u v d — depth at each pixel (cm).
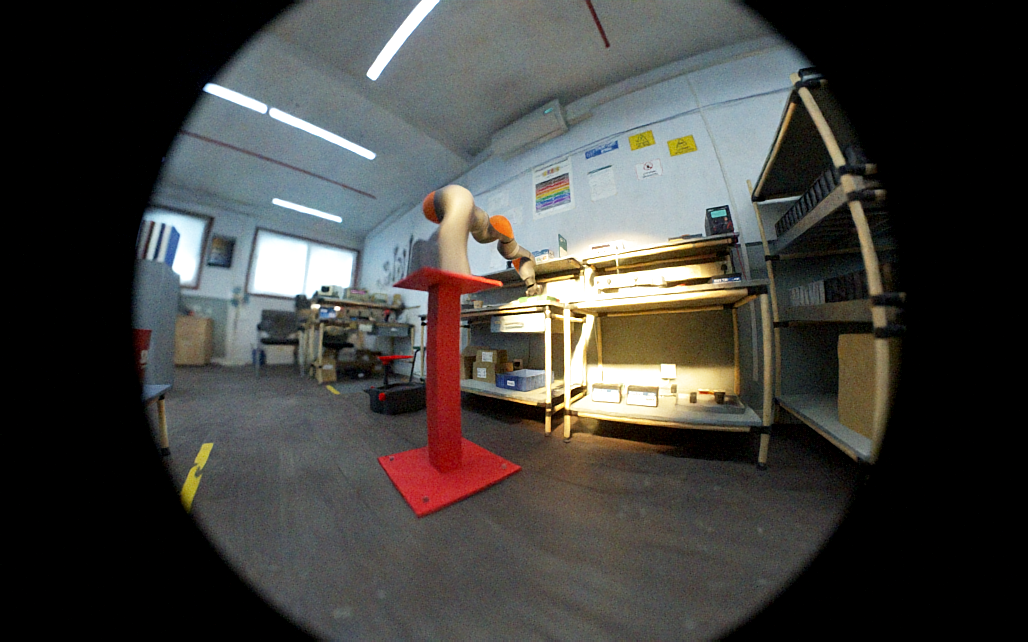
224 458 58.8
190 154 159.0
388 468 79.2
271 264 339.9
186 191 210.2
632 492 67.2
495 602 31.9
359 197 343.4
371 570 35.5
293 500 51.0
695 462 79.1
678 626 22.5
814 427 57.6
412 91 176.0
